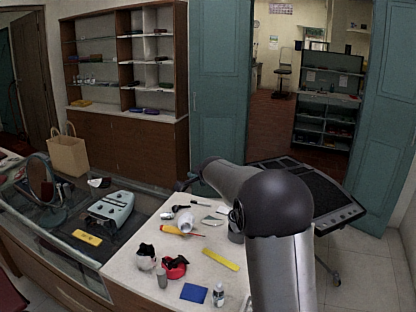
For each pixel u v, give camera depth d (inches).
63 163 51.52
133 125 99.71
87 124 108.94
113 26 98.81
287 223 10.18
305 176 66.00
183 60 89.23
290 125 190.90
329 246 77.39
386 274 62.96
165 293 27.45
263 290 10.25
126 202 40.30
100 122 107.08
